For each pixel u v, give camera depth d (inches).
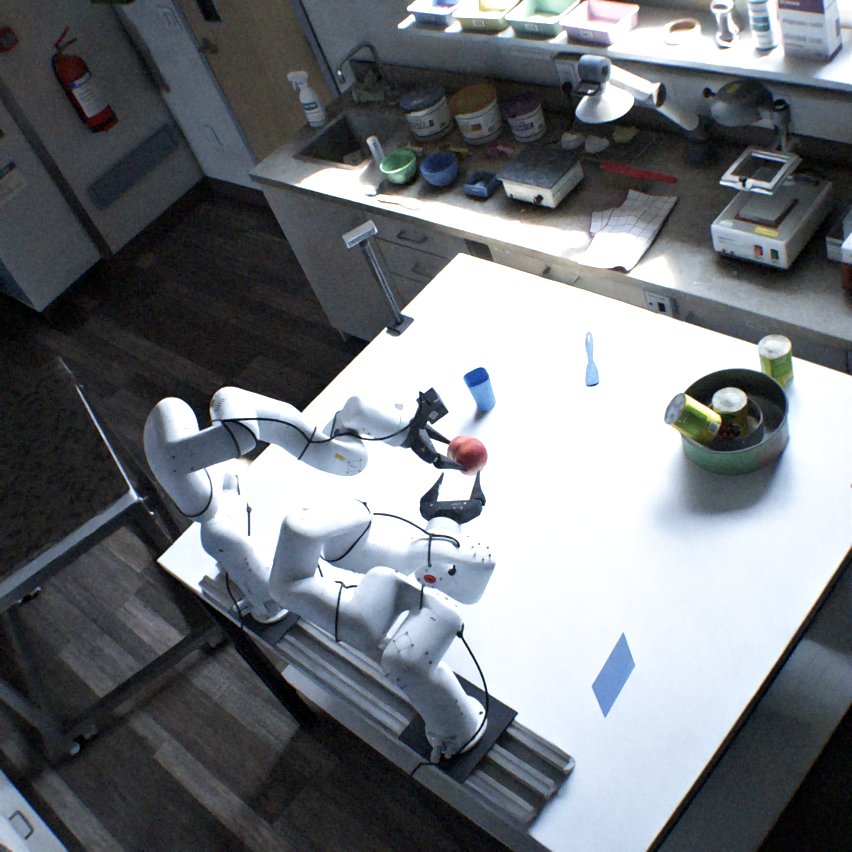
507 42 120.77
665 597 84.64
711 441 91.97
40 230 205.58
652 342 104.32
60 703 146.00
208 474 85.38
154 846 125.44
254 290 198.88
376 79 156.77
